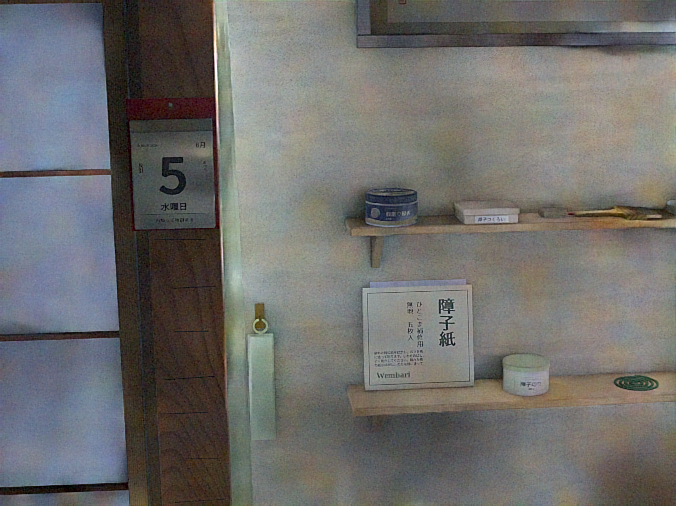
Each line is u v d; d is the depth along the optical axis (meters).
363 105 2.584
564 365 2.760
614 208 2.653
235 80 2.547
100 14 1.604
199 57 1.580
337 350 2.701
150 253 1.632
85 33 1.608
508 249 2.686
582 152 2.653
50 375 1.708
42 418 1.721
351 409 2.735
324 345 2.695
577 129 2.640
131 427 1.705
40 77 1.615
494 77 2.598
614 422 2.804
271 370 2.656
